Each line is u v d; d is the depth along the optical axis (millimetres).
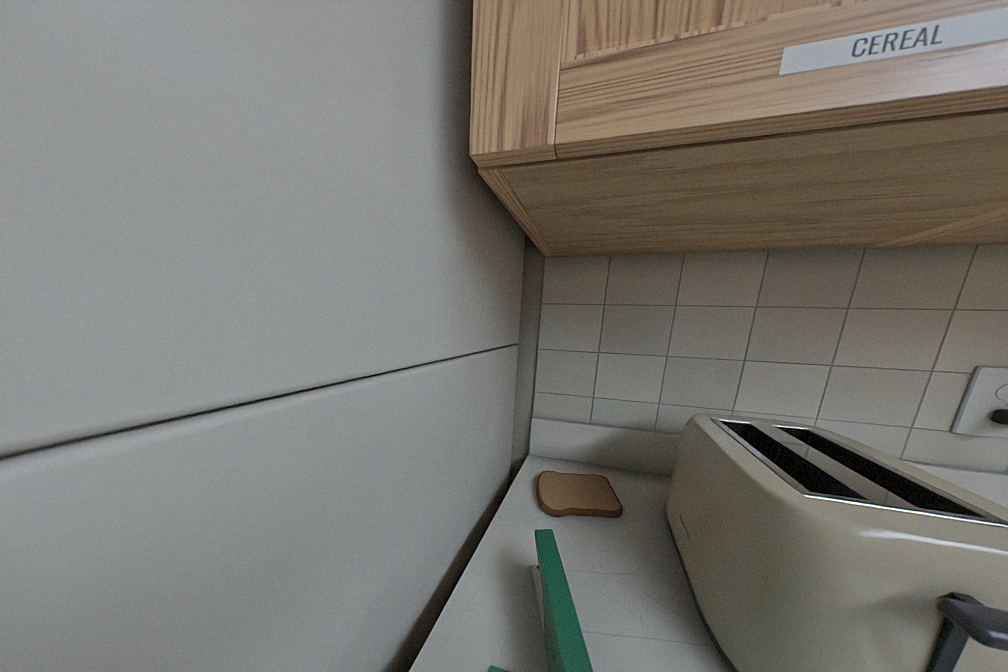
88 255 80
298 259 135
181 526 106
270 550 138
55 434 79
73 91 75
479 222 317
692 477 319
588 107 186
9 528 74
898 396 419
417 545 269
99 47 78
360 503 192
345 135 151
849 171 213
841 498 199
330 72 140
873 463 259
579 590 289
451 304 278
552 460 563
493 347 407
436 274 248
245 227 114
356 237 165
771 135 180
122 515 92
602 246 435
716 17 167
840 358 429
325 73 138
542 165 219
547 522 386
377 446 202
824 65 153
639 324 495
